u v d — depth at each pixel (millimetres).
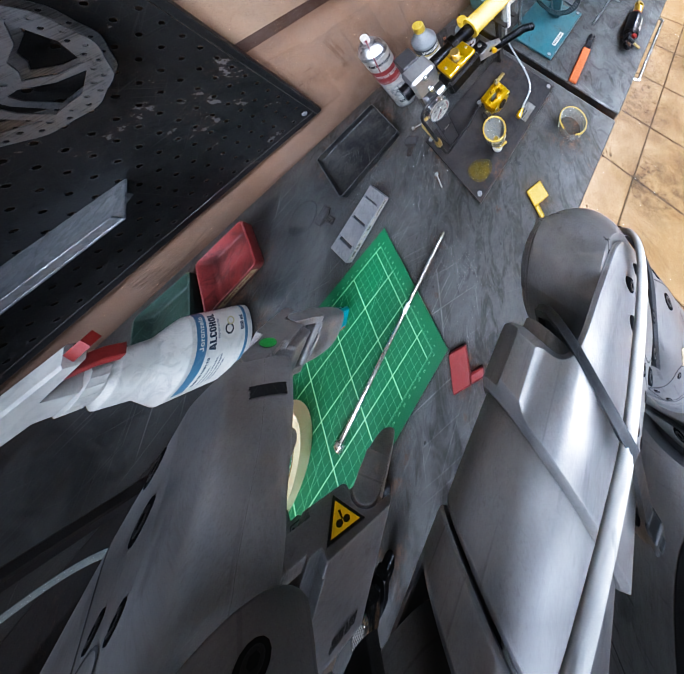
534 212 457
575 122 558
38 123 248
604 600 56
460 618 62
